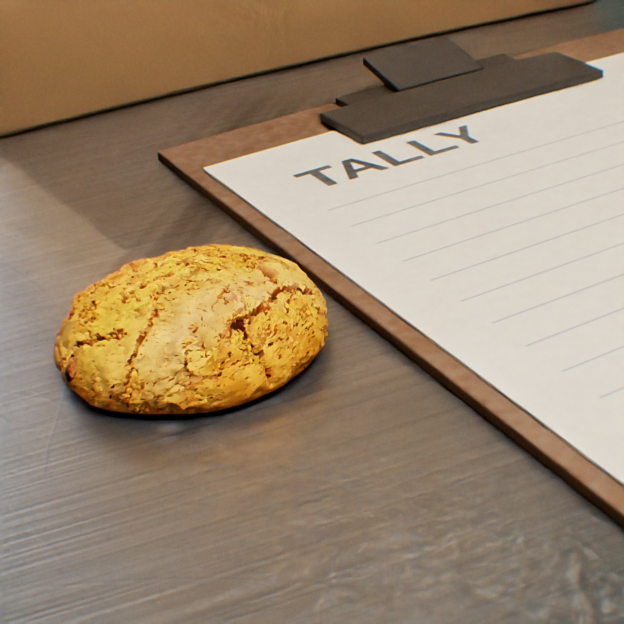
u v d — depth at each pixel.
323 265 0.394
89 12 0.523
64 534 0.296
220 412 0.335
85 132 0.528
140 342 0.333
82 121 0.540
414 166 0.450
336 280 0.384
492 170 0.441
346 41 0.576
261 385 0.332
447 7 0.590
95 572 0.283
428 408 0.328
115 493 0.308
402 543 0.283
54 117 0.536
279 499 0.301
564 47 0.554
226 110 0.533
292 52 0.568
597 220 0.401
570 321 0.349
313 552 0.283
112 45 0.533
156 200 0.459
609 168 0.435
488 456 0.308
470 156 0.454
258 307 0.340
